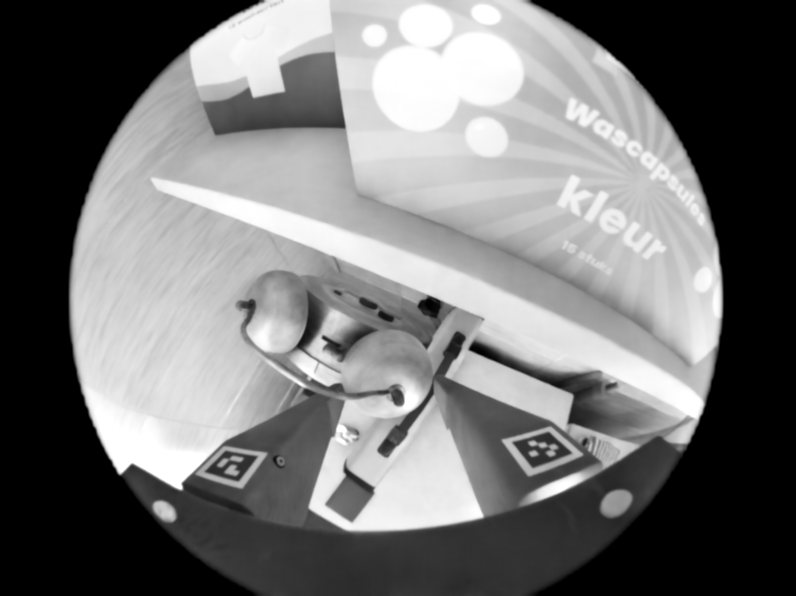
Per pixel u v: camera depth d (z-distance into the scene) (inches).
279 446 2.08
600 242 2.05
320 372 5.35
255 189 3.98
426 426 20.86
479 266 2.92
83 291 4.68
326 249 3.93
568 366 20.79
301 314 4.90
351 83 2.05
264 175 4.21
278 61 3.63
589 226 2.02
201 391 15.90
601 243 2.05
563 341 2.84
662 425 18.68
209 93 4.60
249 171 4.39
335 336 5.32
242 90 4.51
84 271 4.56
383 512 16.88
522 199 2.29
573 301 2.64
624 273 2.08
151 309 10.20
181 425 14.00
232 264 15.63
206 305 14.61
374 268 3.71
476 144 2.08
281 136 5.23
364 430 20.80
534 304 2.65
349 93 2.18
